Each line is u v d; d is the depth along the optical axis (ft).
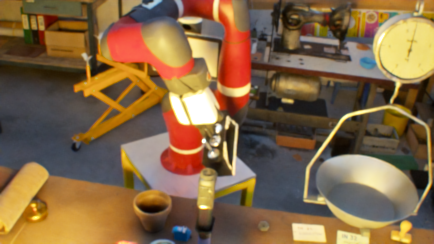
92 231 4.306
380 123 11.967
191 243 4.266
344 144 10.530
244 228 4.483
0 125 10.327
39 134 10.536
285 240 4.368
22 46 12.963
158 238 4.293
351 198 3.802
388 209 3.698
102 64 12.352
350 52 9.663
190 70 3.156
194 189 5.391
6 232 4.159
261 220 4.596
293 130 10.970
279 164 10.112
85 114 11.450
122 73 10.208
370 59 9.075
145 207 4.436
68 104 11.835
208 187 3.356
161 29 2.888
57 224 4.345
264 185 9.442
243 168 5.807
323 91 13.395
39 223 4.334
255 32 9.796
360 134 9.897
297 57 9.201
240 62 4.358
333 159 3.939
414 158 10.610
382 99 13.205
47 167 9.481
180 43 2.970
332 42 10.115
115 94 12.457
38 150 9.983
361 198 3.808
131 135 10.754
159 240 4.173
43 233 4.224
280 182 9.558
